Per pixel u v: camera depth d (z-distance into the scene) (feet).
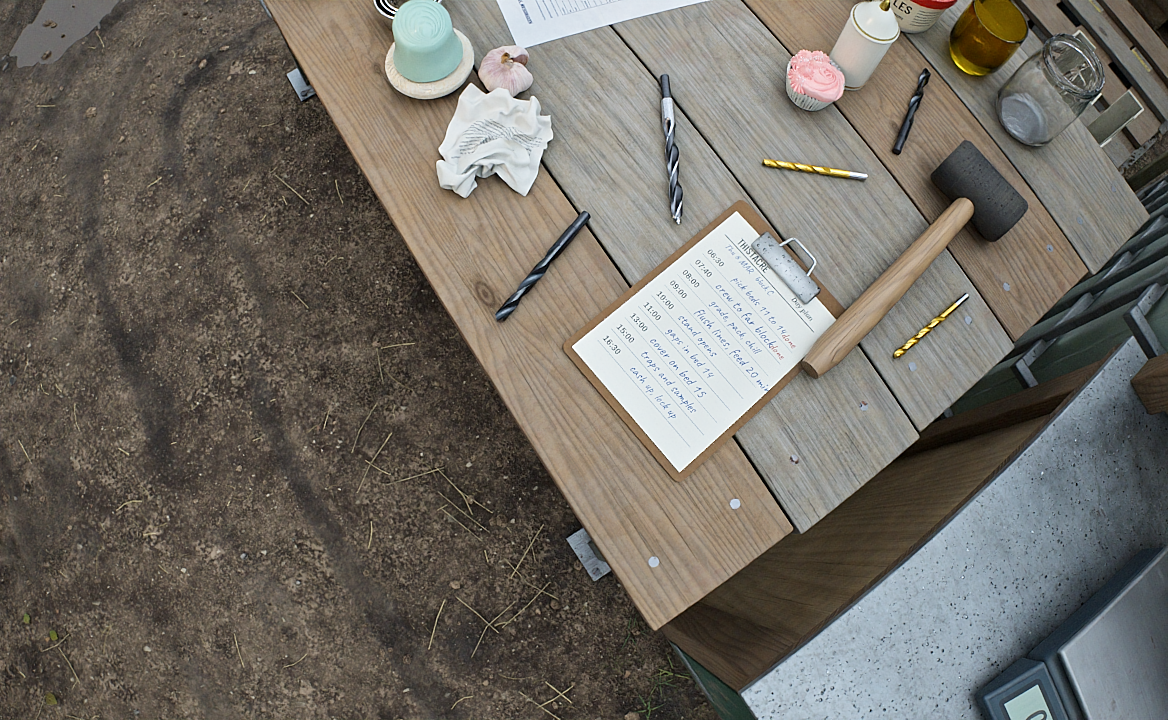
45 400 4.679
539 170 2.351
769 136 2.418
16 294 4.896
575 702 4.295
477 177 2.338
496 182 2.335
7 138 5.280
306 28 2.495
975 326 2.257
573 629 4.422
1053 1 5.533
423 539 4.544
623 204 2.327
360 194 5.181
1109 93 5.184
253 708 4.183
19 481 4.504
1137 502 1.939
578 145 2.381
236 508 4.542
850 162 2.404
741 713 2.718
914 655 1.812
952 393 2.191
